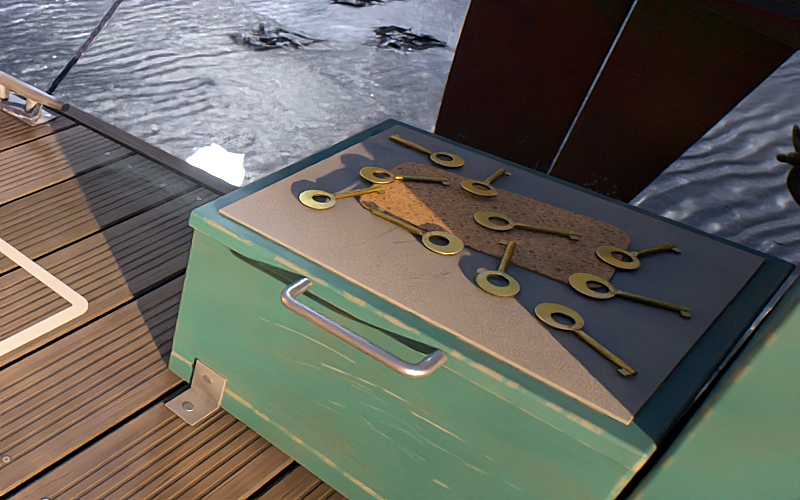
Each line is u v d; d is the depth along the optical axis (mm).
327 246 739
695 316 657
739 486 506
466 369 617
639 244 748
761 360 470
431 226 765
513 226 759
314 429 791
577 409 570
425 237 745
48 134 1495
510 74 2558
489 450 641
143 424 875
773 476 488
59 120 1542
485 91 2643
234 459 835
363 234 757
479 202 805
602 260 715
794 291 527
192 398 906
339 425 761
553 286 690
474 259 724
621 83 2330
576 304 669
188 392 914
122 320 1028
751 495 502
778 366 465
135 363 959
